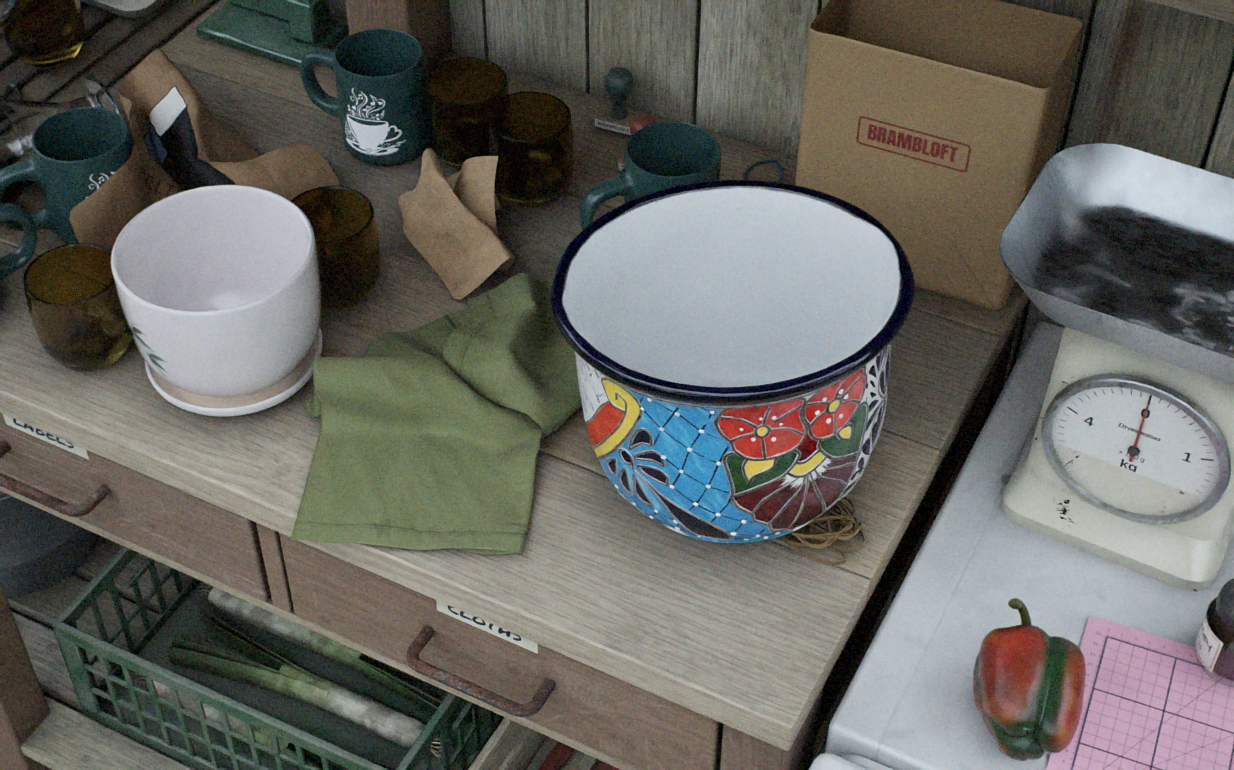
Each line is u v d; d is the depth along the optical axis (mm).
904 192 1475
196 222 1443
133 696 1927
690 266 1376
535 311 1459
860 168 1479
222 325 1326
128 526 1523
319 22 1771
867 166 1475
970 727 1244
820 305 1368
